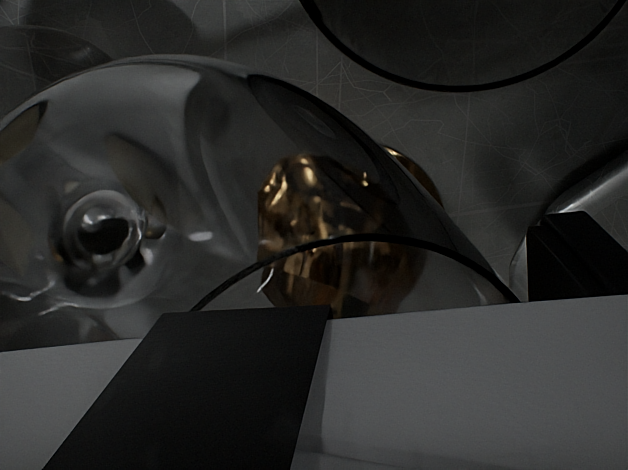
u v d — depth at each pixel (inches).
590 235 5.82
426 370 3.16
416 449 2.73
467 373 3.13
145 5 15.30
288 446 2.50
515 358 3.21
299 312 3.59
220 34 15.54
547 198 16.94
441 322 3.51
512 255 17.37
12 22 15.33
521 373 3.11
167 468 2.43
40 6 15.25
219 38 15.56
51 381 3.31
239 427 2.64
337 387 3.10
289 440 2.54
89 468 2.46
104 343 3.56
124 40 15.52
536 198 16.93
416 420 2.88
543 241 5.96
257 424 2.65
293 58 15.74
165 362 3.17
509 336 3.36
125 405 2.84
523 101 16.19
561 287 5.65
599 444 2.72
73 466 2.47
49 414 3.09
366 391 3.06
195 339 3.37
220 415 2.72
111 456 2.51
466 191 16.82
